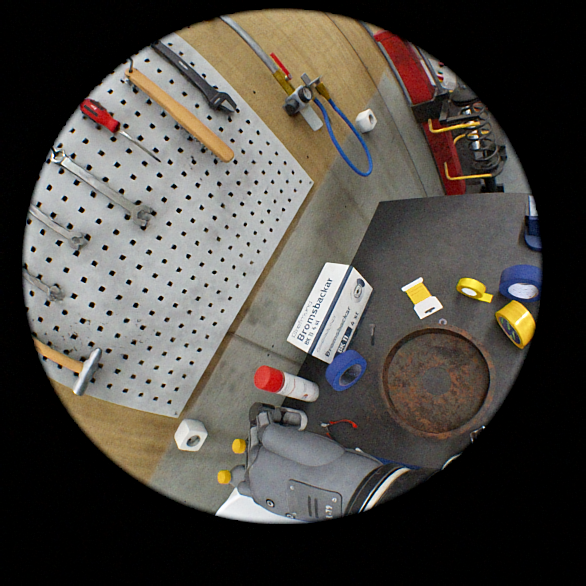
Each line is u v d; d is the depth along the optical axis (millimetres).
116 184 417
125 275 447
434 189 1406
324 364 758
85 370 380
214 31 488
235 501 315
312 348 617
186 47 445
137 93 409
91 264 421
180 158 484
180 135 477
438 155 963
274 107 629
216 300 576
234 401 661
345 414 621
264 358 712
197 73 458
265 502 141
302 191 706
